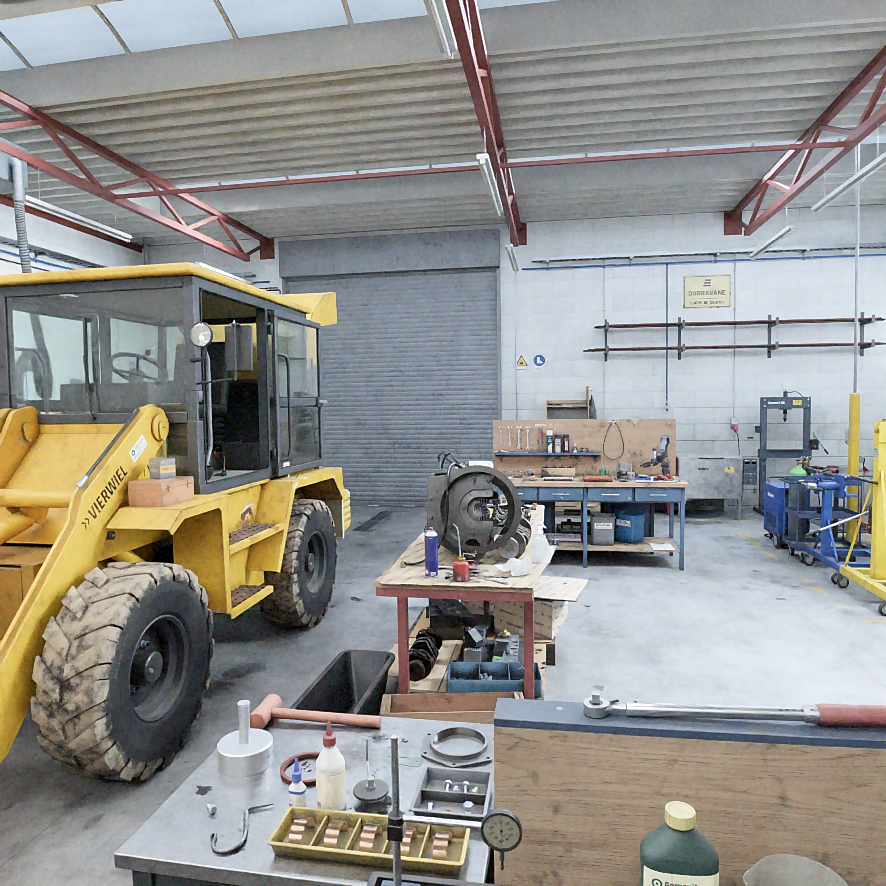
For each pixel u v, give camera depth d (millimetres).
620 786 1016
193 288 3663
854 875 963
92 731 2600
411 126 6592
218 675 4148
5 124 5638
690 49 5269
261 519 4485
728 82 5752
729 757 985
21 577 2972
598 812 1025
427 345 10590
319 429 5481
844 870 966
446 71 5614
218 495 3681
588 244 10108
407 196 8937
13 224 8625
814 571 6389
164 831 1245
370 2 5134
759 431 9520
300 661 4366
